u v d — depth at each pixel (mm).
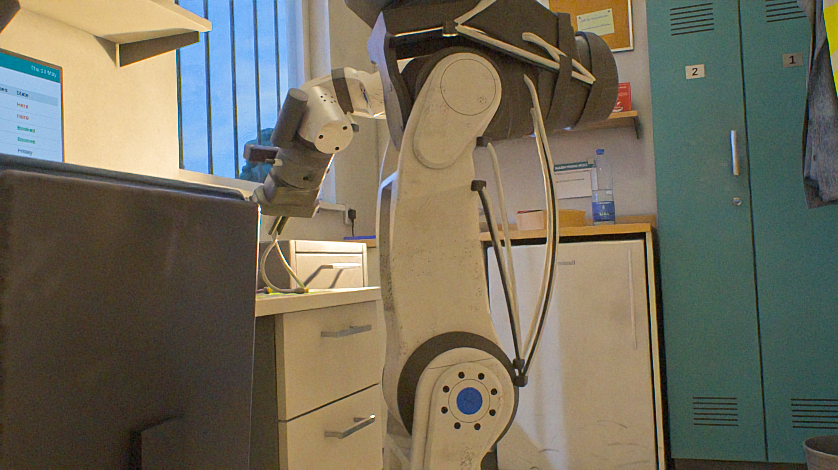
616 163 3138
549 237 884
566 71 883
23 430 648
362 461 1544
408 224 840
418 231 847
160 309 813
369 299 1550
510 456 2657
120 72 1893
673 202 2599
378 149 3502
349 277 2081
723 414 2527
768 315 2490
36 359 659
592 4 3179
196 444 882
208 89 2561
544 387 2624
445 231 857
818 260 2445
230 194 984
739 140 2534
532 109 901
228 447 946
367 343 1602
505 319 2677
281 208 1281
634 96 3122
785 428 2464
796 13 2487
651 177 3090
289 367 1283
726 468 2557
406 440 952
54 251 674
